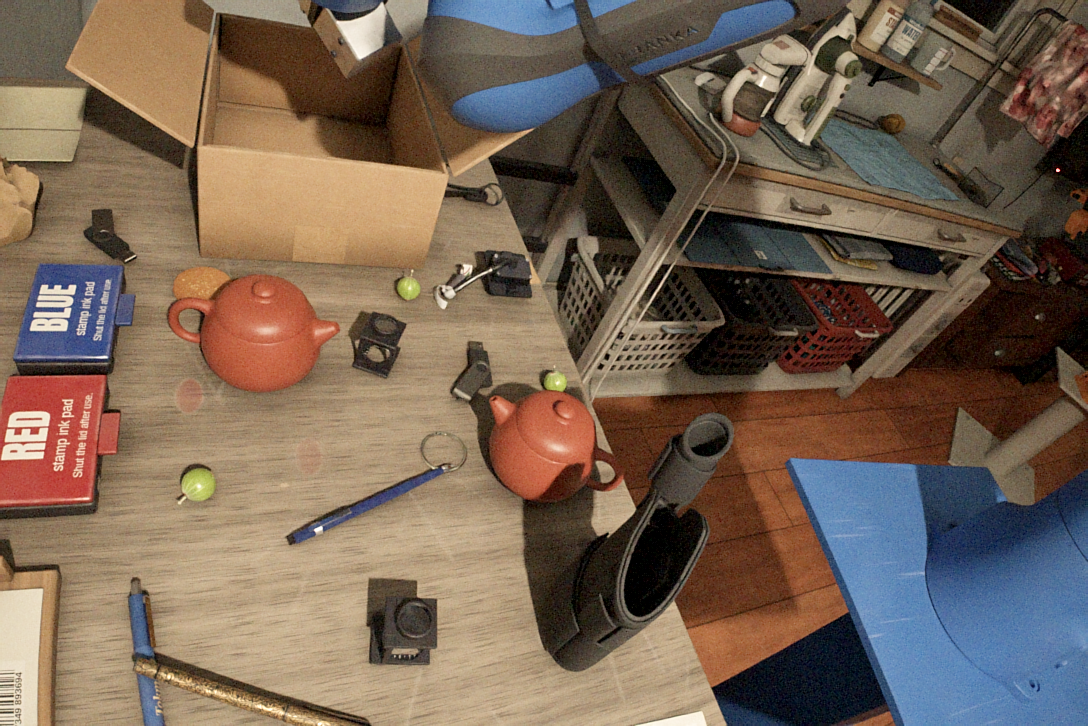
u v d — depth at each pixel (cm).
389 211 56.7
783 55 117.8
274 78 68.3
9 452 34.9
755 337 187.9
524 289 65.4
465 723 37.3
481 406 54.6
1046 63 166.4
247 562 38.8
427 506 46.3
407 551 43.4
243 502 41.2
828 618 164.6
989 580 50.5
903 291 236.2
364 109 75.0
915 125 199.5
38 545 34.1
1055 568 45.7
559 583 42.9
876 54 152.9
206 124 50.0
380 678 37.3
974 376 297.7
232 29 62.5
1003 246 223.5
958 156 219.8
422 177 55.1
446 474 48.7
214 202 50.1
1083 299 257.4
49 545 34.4
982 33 188.4
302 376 47.4
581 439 46.9
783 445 206.0
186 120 46.5
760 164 122.9
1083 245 286.3
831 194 140.2
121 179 56.2
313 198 53.1
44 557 33.8
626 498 53.8
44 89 58.6
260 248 55.1
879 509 60.2
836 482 60.4
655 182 161.1
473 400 54.7
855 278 172.3
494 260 63.4
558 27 31.2
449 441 50.9
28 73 77.0
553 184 172.1
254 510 41.2
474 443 51.7
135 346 45.6
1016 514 52.0
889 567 55.3
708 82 140.9
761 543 173.8
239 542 39.4
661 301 198.4
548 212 179.4
